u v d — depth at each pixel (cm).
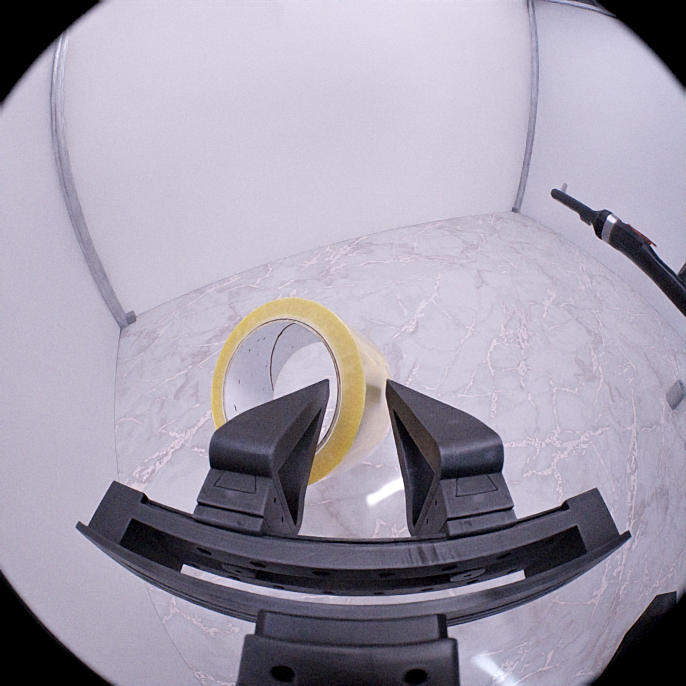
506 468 25.6
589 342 38.7
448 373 35.4
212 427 29.9
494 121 56.1
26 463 8.6
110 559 12.7
